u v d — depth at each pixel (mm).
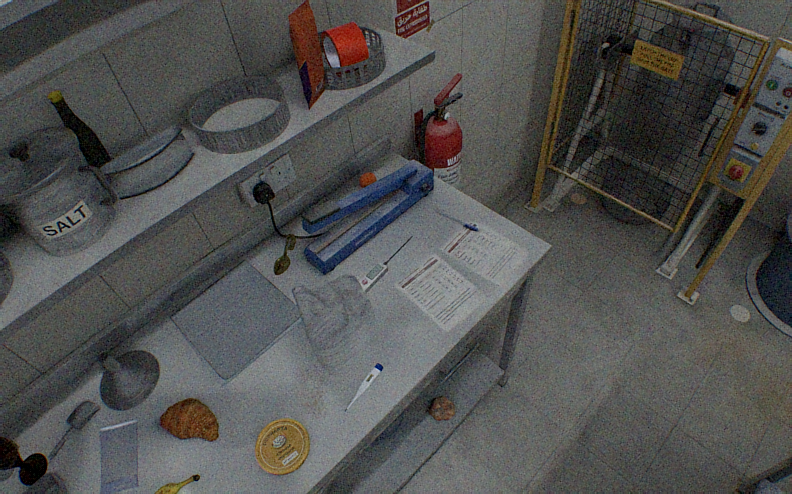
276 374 1044
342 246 1194
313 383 1024
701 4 1613
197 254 1189
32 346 968
